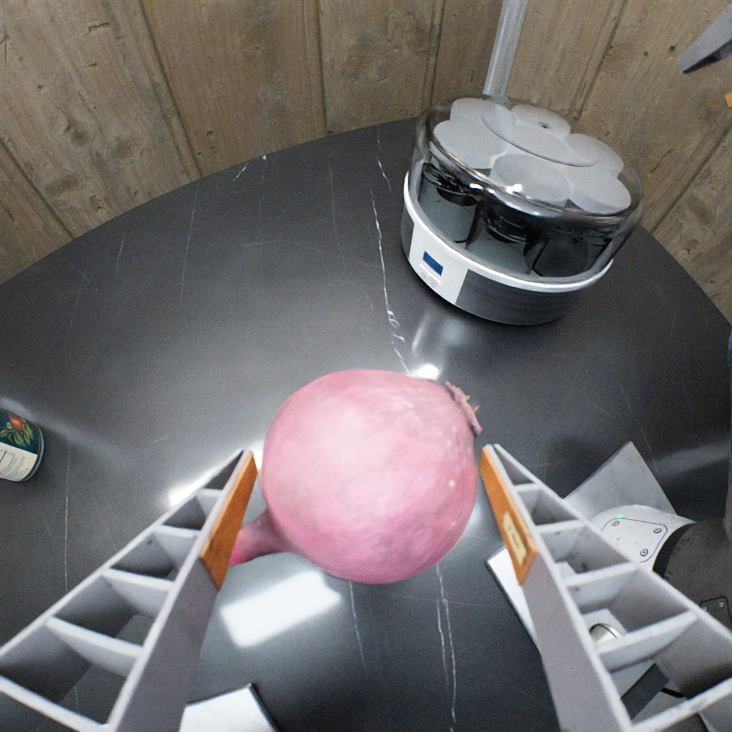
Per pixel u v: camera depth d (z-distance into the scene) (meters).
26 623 0.186
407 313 0.338
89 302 0.343
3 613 0.185
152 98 0.315
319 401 0.091
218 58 0.316
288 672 0.198
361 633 0.214
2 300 0.348
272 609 0.220
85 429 0.276
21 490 0.242
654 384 0.308
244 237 0.385
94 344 0.318
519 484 0.090
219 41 0.299
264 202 0.414
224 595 0.222
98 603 0.052
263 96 0.389
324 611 0.221
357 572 0.083
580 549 0.068
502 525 0.082
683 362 0.321
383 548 0.078
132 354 0.313
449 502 0.084
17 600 0.194
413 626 0.217
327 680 0.197
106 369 0.305
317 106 0.440
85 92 0.261
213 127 0.391
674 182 0.348
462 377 0.309
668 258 0.400
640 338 0.334
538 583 0.061
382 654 0.207
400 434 0.084
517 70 0.470
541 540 0.065
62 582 0.210
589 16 0.307
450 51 0.439
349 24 0.348
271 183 0.433
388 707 0.187
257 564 0.235
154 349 0.316
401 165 0.455
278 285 0.352
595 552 0.064
